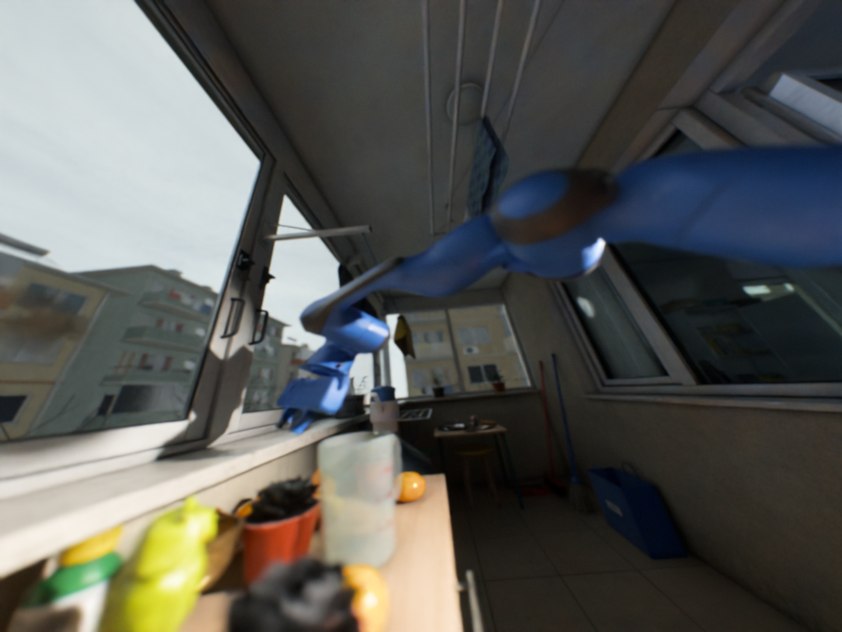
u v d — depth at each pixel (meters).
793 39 1.068
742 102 0.842
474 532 1.423
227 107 0.778
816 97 0.741
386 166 1.350
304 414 0.409
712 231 0.213
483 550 1.259
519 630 0.837
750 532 0.869
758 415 0.795
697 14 0.785
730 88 0.863
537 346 2.354
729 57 0.814
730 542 0.939
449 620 0.210
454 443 2.284
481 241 0.348
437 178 1.454
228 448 0.471
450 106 1.059
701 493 1.019
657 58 0.920
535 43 0.910
